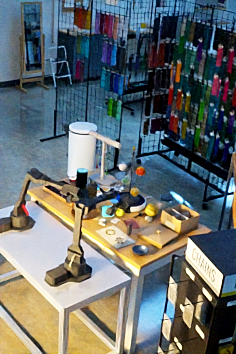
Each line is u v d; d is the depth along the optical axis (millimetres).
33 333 3546
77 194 3133
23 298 3873
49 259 3145
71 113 7789
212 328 1994
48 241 3323
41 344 3457
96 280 2991
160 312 3845
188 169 5914
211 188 5816
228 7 12156
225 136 5373
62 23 9102
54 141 6734
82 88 9038
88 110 7974
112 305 3878
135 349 3481
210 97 5463
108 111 5940
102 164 3992
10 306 3779
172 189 5722
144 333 3628
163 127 6295
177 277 4257
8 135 6807
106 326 3665
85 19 5847
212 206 5429
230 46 5080
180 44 5622
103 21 5633
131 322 3307
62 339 2846
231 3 12178
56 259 3150
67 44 8999
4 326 3585
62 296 2838
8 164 5995
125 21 5388
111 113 5930
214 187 5611
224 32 5119
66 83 6376
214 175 6140
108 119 7665
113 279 3012
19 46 8679
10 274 3904
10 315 3692
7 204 5147
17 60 8756
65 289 2895
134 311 3258
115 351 3264
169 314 3831
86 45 5938
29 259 3129
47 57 9157
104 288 2929
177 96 5825
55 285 2906
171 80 5957
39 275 2993
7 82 8780
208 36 5278
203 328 2124
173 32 5820
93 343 3503
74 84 9231
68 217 3523
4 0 8170
